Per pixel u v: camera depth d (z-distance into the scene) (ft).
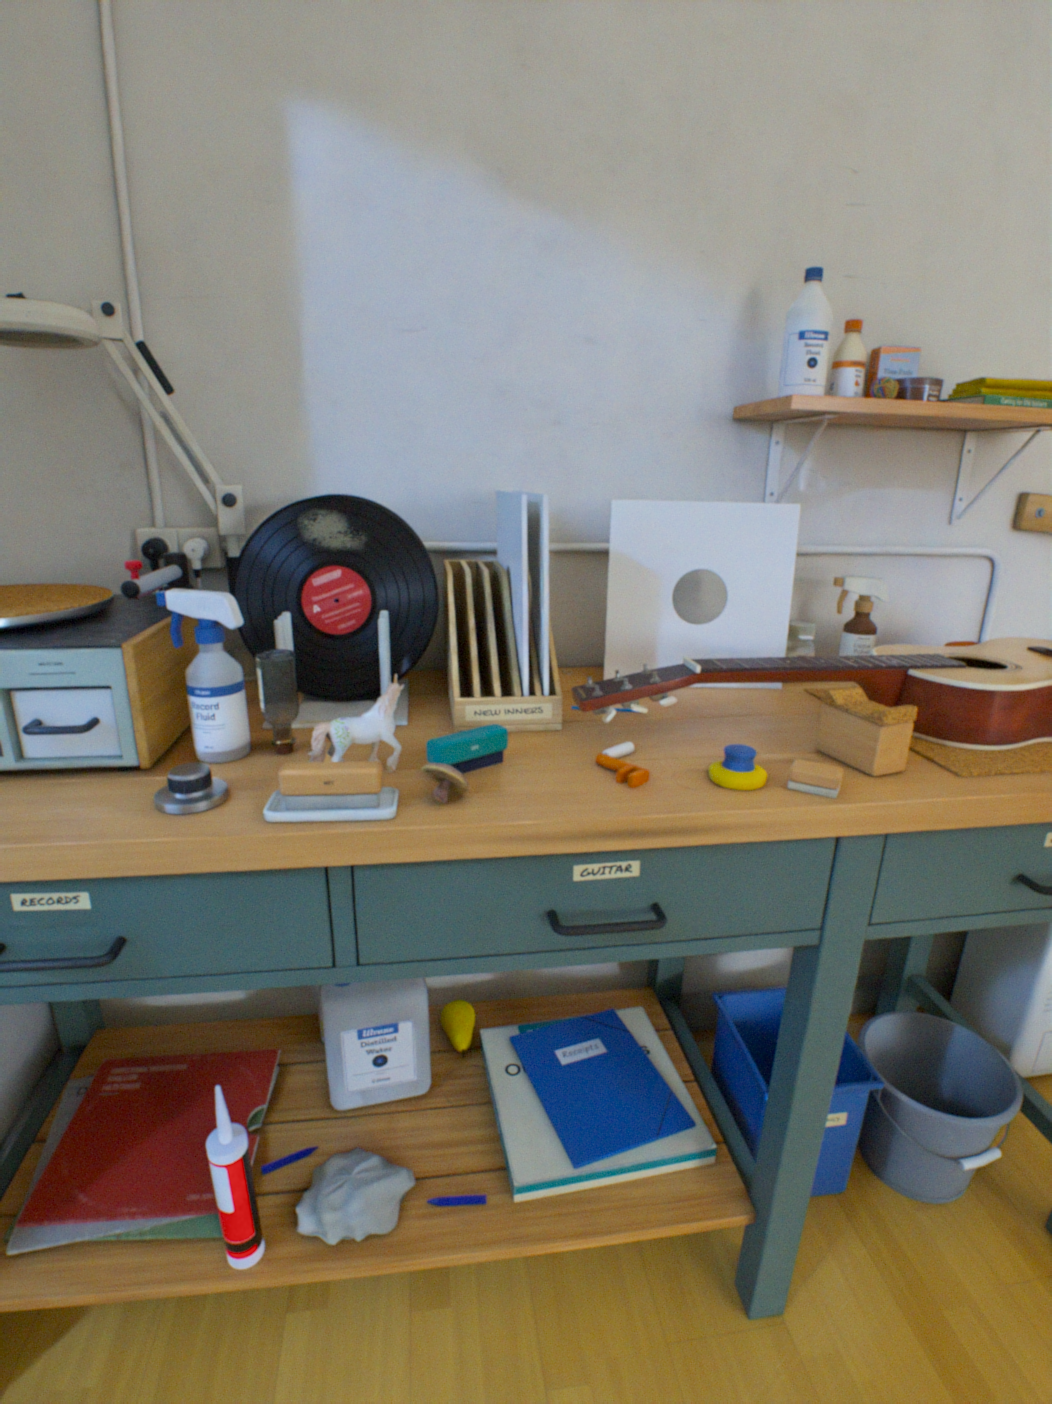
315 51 3.357
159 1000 4.815
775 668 3.165
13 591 3.178
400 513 4.080
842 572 4.572
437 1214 3.412
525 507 3.017
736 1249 3.892
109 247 3.484
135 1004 4.798
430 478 4.045
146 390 3.664
